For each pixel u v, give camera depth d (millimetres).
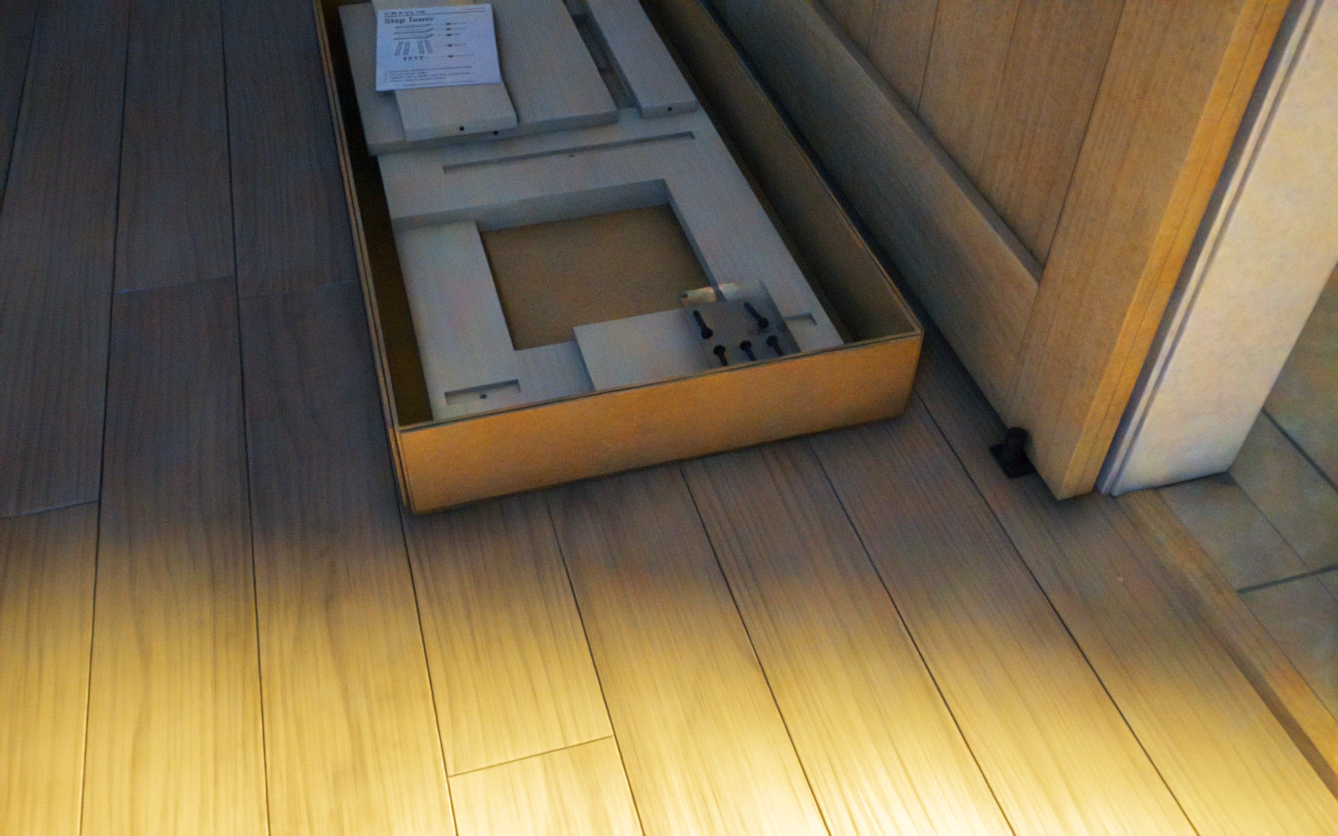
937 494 1079
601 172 1371
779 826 850
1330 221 896
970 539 1042
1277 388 1188
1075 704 925
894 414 1131
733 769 881
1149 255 865
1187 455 1065
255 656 944
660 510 1059
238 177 1422
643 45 1553
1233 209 859
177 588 990
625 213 1376
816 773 880
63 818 845
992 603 993
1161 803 867
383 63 1469
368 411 1142
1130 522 1059
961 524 1054
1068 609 990
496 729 901
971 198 1111
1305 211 879
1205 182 829
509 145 1409
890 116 1235
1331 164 852
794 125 1527
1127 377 960
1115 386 963
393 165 1374
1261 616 988
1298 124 814
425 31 1530
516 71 1498
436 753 886
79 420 1127
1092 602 995
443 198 1329
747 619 977
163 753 882
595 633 965
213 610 974
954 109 1137
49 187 1400
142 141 1474
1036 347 1041
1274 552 1037
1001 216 1090
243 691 921
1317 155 841
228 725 900
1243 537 1049
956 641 965
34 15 1705
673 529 1044
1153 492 1081
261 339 1214
